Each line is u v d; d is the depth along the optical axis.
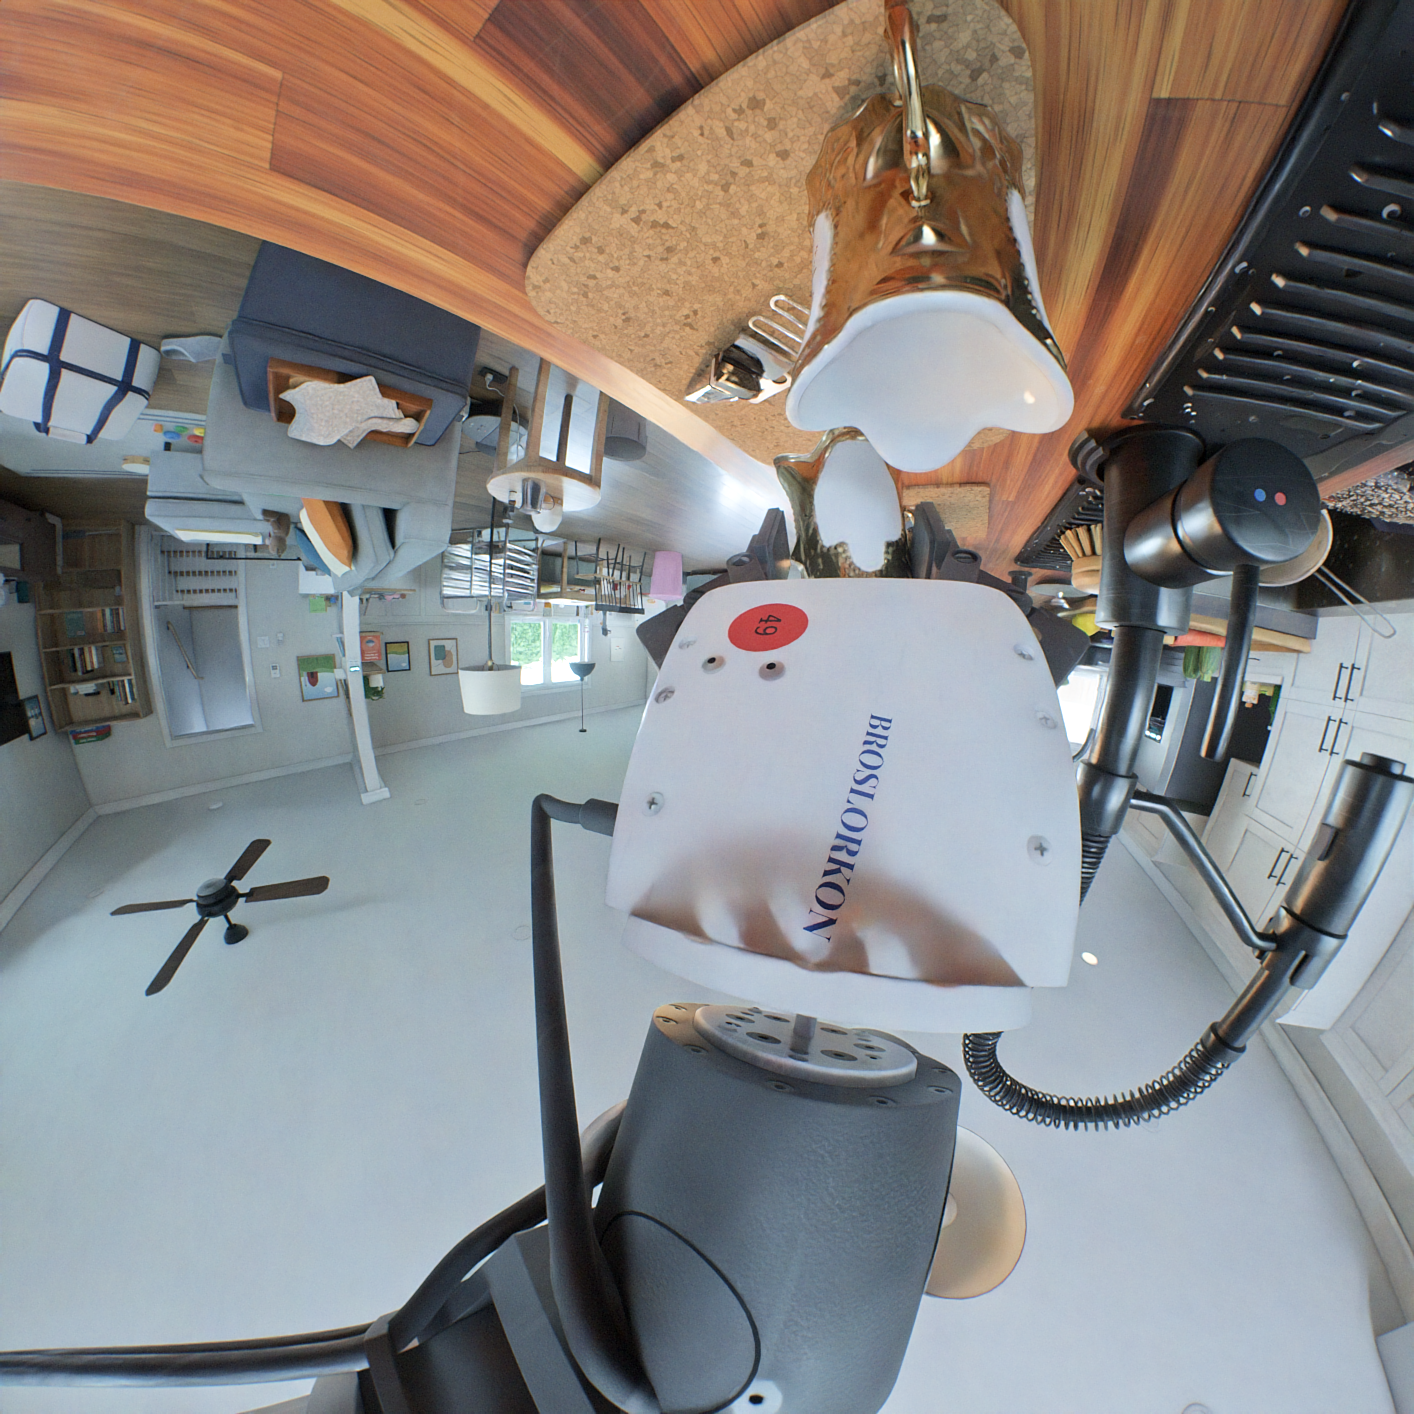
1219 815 1.262
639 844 0.062
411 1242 0.341
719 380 0.130
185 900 0.811
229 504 0.980
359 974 1.117
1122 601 0.131
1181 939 1.340
